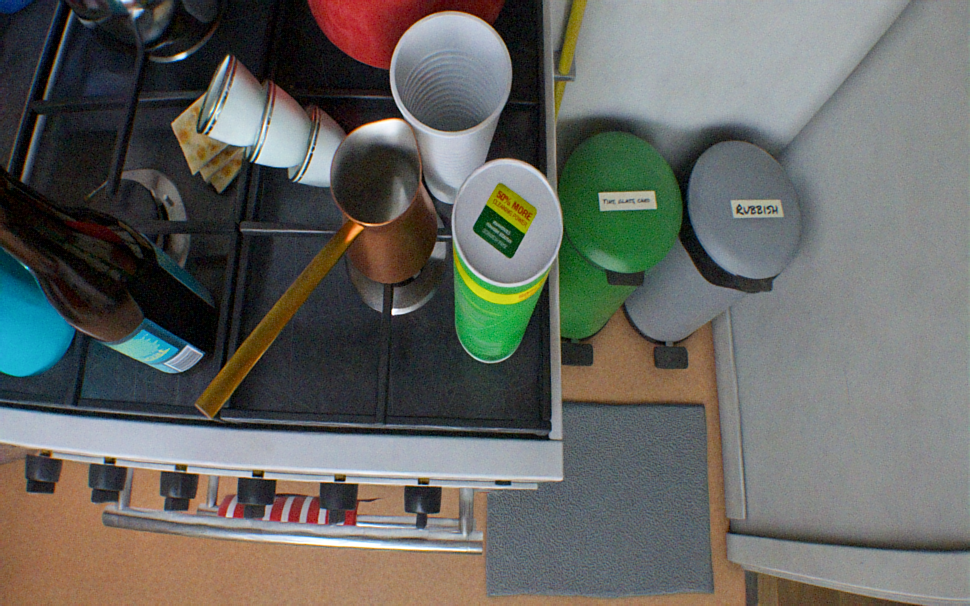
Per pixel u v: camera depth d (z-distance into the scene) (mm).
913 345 713
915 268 711
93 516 1245
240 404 438
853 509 831
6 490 1249
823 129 938
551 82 512
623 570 1238
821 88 898
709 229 938
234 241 438
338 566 1235
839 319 893
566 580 1231
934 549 640
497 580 1229
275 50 486
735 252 924
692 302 1105
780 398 1078
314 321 457
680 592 1226
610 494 1281
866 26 754
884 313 778
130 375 442
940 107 648
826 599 1224
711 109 981
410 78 412
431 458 424
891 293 763
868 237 818
